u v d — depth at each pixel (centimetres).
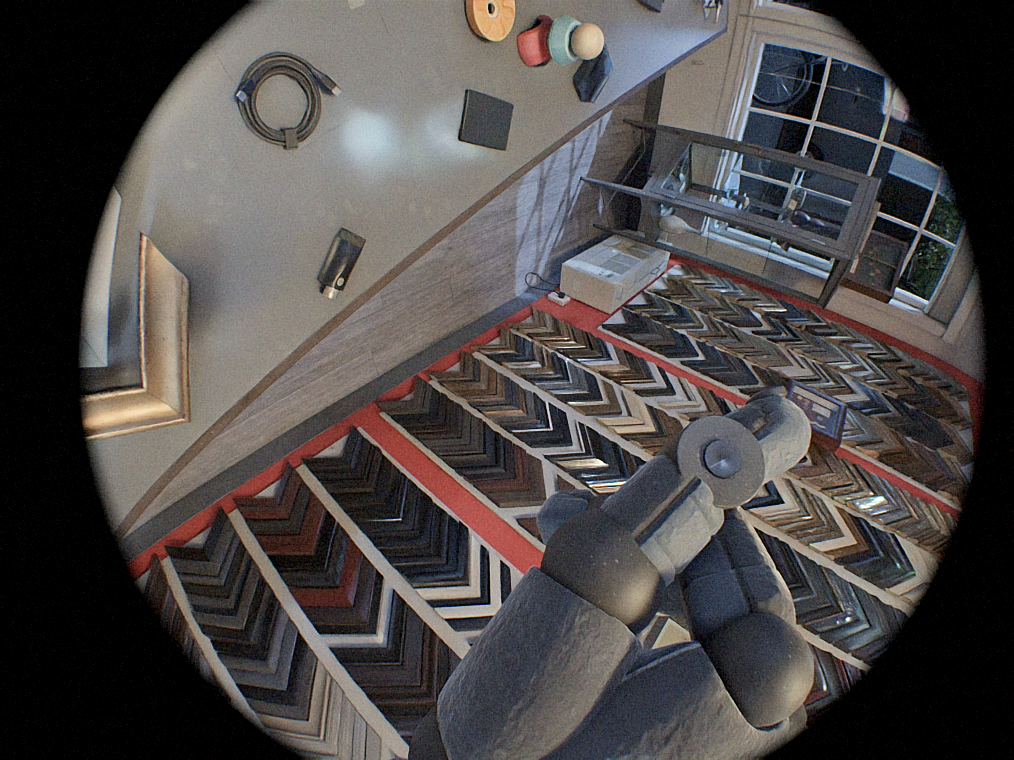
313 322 49.7
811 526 122.7
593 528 6.7
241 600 95.3
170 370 36.1
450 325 198.8
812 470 140.0
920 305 199.4
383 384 171.7
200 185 33.3
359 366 164.9
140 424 34.8
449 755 5.0
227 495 126.1
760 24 187.5
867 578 107.9
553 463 142.6
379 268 54.2
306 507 122.0
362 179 46.6
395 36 41.2
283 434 147.6
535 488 131.8
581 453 144.4
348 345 156.0
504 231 200.3
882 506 127.6
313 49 35.4
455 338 199.4
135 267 31.4
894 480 139.6
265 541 111.3
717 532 7.8
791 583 107.6
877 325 224.2
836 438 141.8
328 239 46.6
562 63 54.9
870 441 150.4
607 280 212.6
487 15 46.7
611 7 66.0
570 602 6.0
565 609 5.9
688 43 93.5
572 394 167.3
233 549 108.9
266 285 42.9
